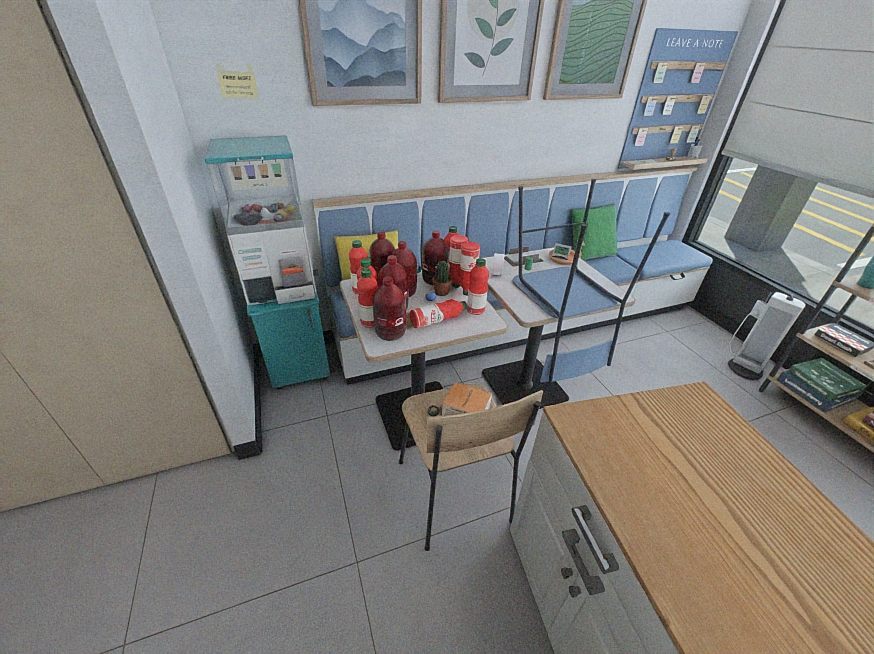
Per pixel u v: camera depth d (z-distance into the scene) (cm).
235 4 166.2
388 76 198.9
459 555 168.5
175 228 134.4
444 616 150.9
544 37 215.0
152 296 147.4
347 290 191.2
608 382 253.5
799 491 109.1
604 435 122.3
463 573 163.0
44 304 136.6
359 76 194.6
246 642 142.9
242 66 178.2
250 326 250.2
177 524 175.3
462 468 201.6
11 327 137.0
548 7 207.5
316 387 243.1
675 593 88.3
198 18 164.7
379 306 151.6
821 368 231.4
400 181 231.8
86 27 101.7
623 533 98.5
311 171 212.3
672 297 304.1
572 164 265.1
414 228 243.1
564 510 124.1
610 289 198.7
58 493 181.0
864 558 95.4
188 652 140.1
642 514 102.6
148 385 166.7
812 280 367.2
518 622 150.0
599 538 106.1
